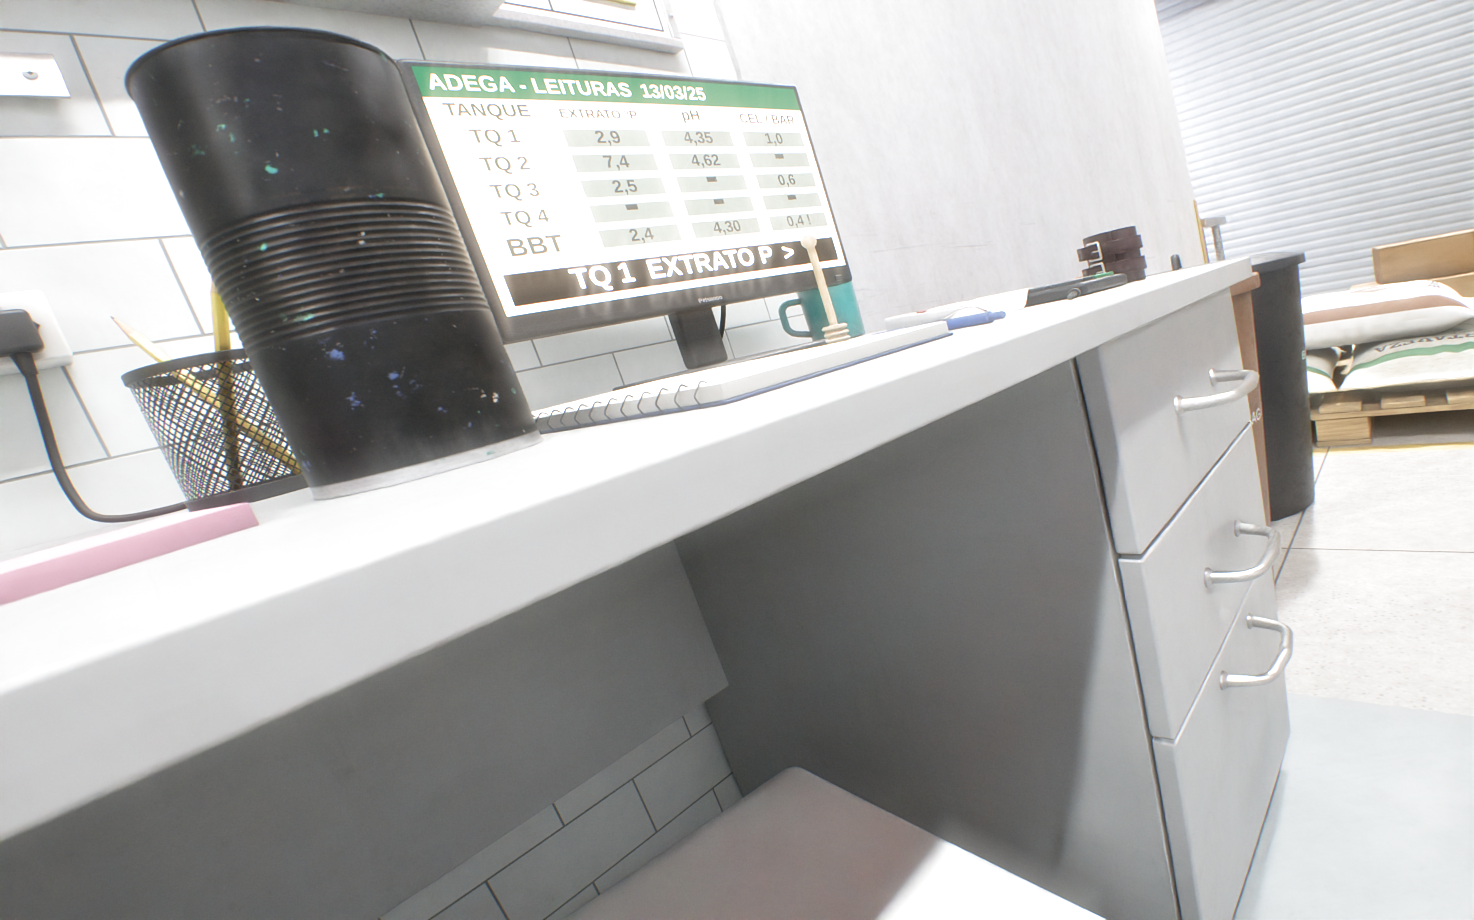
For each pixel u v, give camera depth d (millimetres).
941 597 616
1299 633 1155
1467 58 4186
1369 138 4653
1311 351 2260
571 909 810
